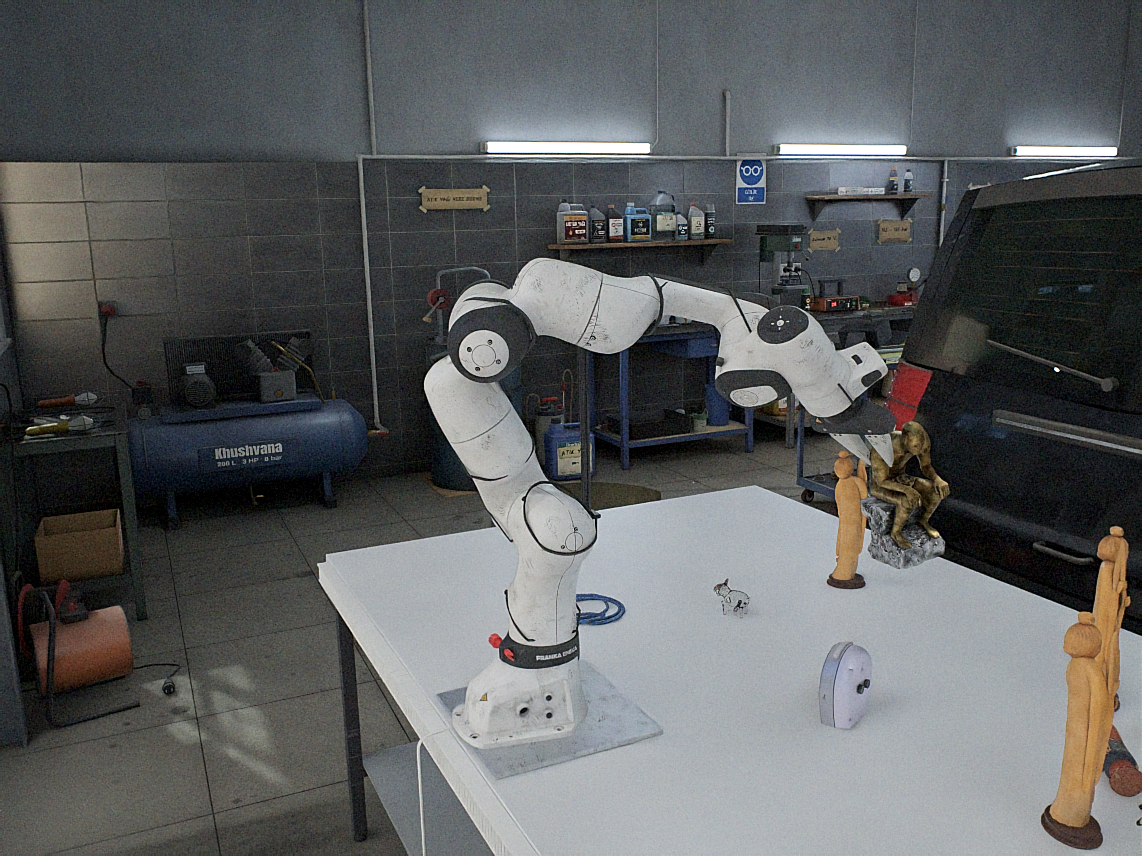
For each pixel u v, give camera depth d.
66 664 3.236
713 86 6.777
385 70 5.864
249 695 3.435
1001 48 7.750
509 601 1.585
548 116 6.332
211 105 5.514
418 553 2.463
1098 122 8.327
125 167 5.386
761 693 1.710
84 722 3.274
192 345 5.579
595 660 1.850
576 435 6.080
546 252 6.488
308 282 5.899
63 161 5.271
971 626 1.963
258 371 5.512
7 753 3.092
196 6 5.392
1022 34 7.811
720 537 2.533
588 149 6.416
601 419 6.890
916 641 1.901
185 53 5.413
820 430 1.564
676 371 7.067
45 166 5.231
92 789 2.884
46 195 5.257
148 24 5.314
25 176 5.202
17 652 3.582
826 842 1.303
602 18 6.358
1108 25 8.168
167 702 3.398
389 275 6.091
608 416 6.597
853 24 7.147
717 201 6.945
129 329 5.545
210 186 5.579
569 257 6.562
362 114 5.857
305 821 2.707
